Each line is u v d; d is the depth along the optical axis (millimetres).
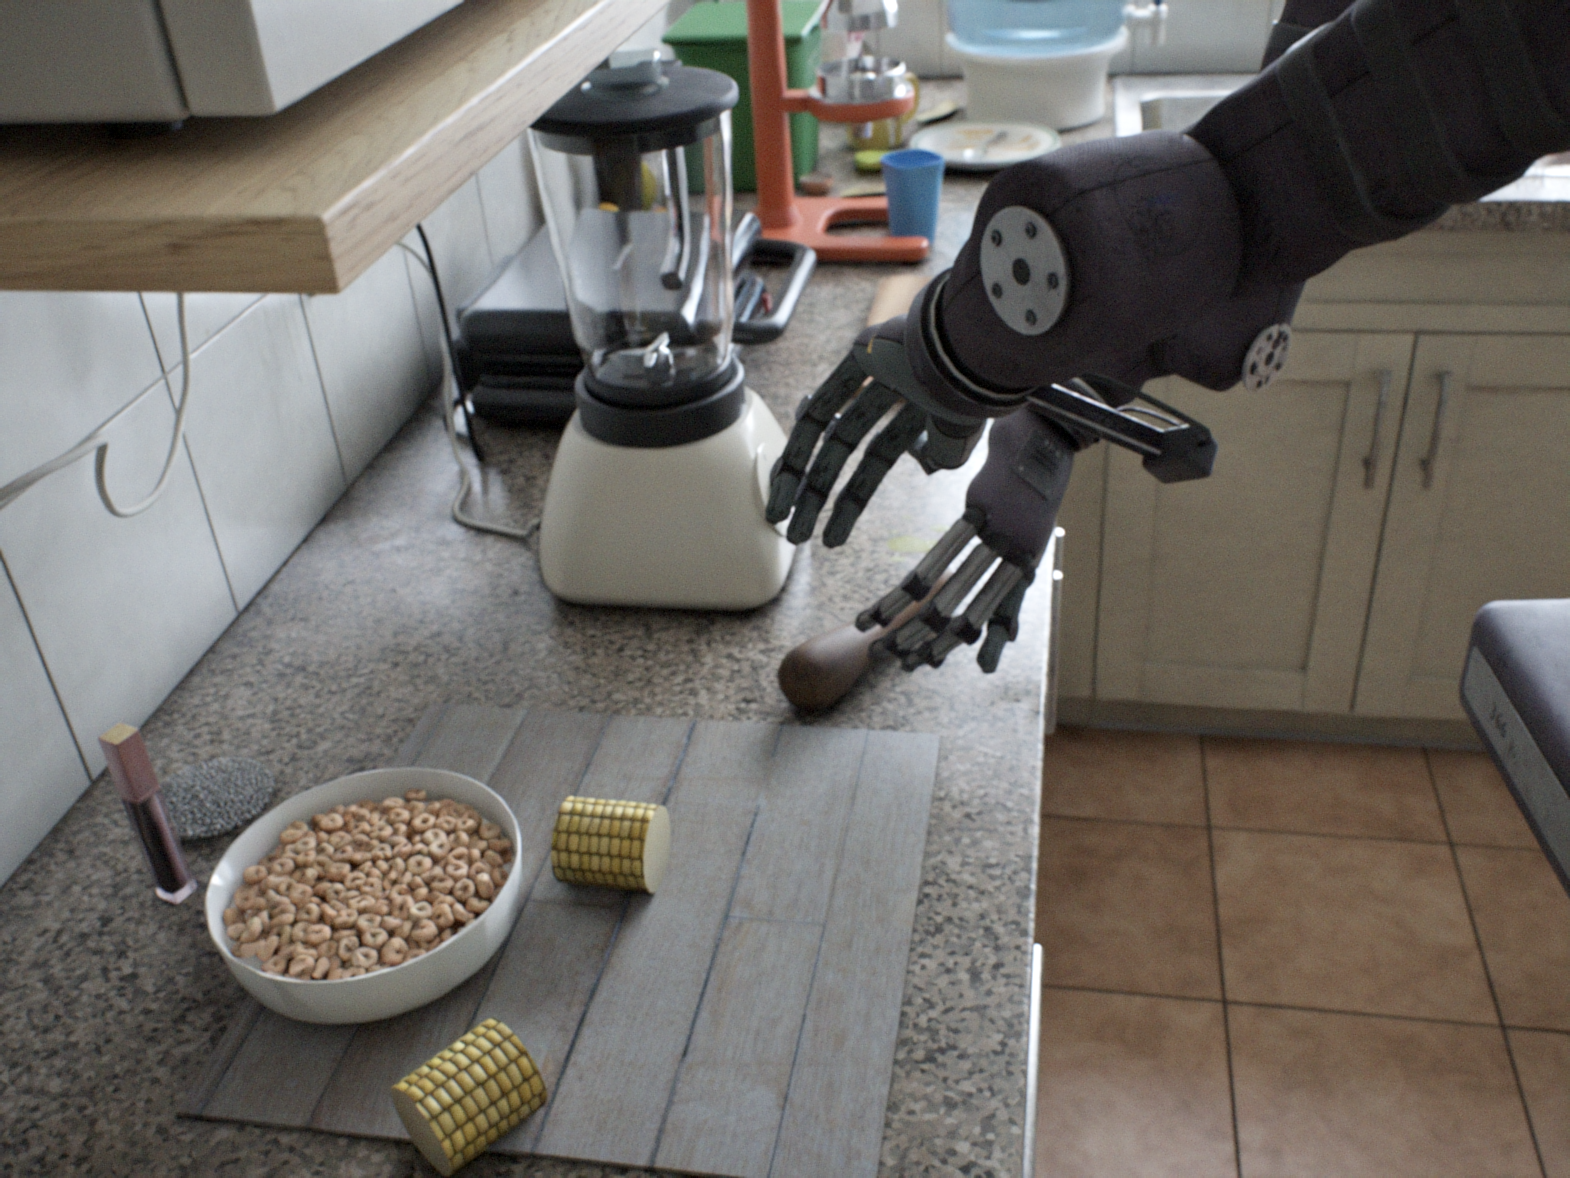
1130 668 2262
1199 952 1993
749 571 1081
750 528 1073
